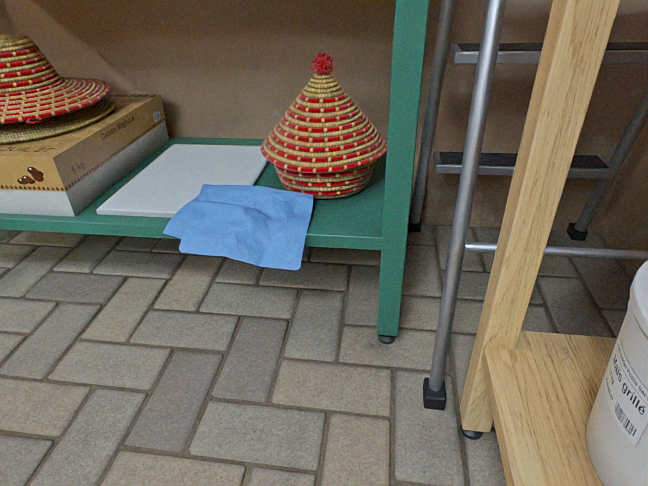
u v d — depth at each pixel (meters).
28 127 0.830
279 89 1.081
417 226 1.169
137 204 0.820
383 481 0.627
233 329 0.895
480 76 0.539
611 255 0.602
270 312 0.936
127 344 0.874
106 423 0.721
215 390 0.770
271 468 0.653
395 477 0.636
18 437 0.703
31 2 1.054
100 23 1.058
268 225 0.749
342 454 0.663
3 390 0.782
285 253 0.720
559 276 1.014
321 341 0.860
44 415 0.737
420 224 1.165
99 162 0.865
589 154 1.058
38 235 1.231
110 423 0.720
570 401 0.494
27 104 0.821
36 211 0.815
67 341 0.880
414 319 0.902
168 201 0.827
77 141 0.807
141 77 1.116
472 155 0.573
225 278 1.039
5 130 0.818
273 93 1.088
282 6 0.979
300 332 0.882
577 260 1.057
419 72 0.569
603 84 0.971
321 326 0.895
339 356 0.831
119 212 0.804
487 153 1.001
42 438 0.706
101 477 0.649
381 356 0.823
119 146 0.927
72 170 0.792
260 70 1.063
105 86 0.969
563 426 0.469
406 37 0.549
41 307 0.970
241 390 0.768
